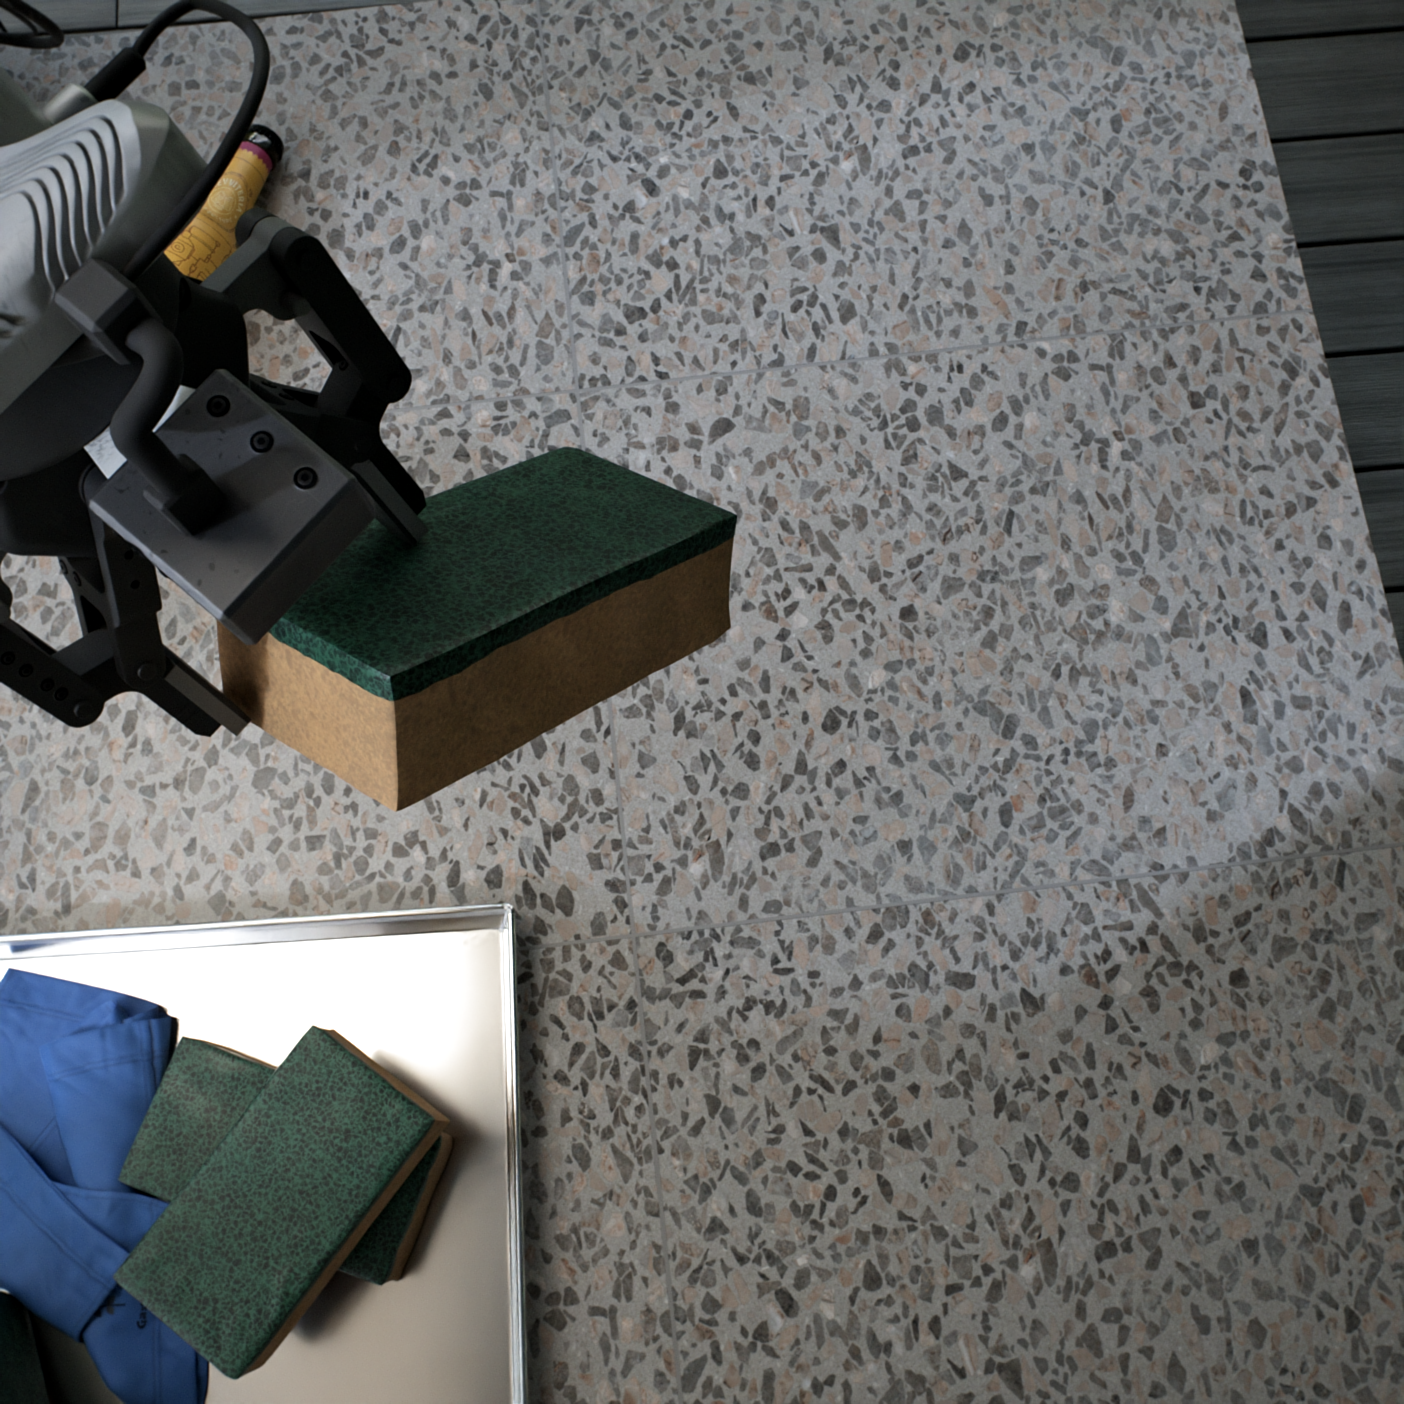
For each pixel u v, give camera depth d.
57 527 0.393
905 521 0.963
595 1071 0.872
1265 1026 0.876
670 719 0.929
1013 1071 0.870
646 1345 0.832
